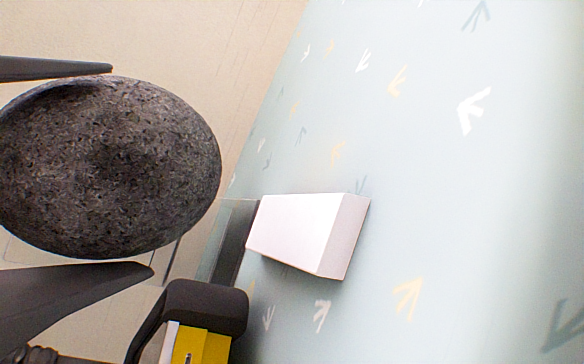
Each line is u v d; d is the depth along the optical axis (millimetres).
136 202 143
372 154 185
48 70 130
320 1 362
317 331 173
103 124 139
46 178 135
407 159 160
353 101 223
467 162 129
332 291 174
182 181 149
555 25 121
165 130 147
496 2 142
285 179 276
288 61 386
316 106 273
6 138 139
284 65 395
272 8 492
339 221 170
